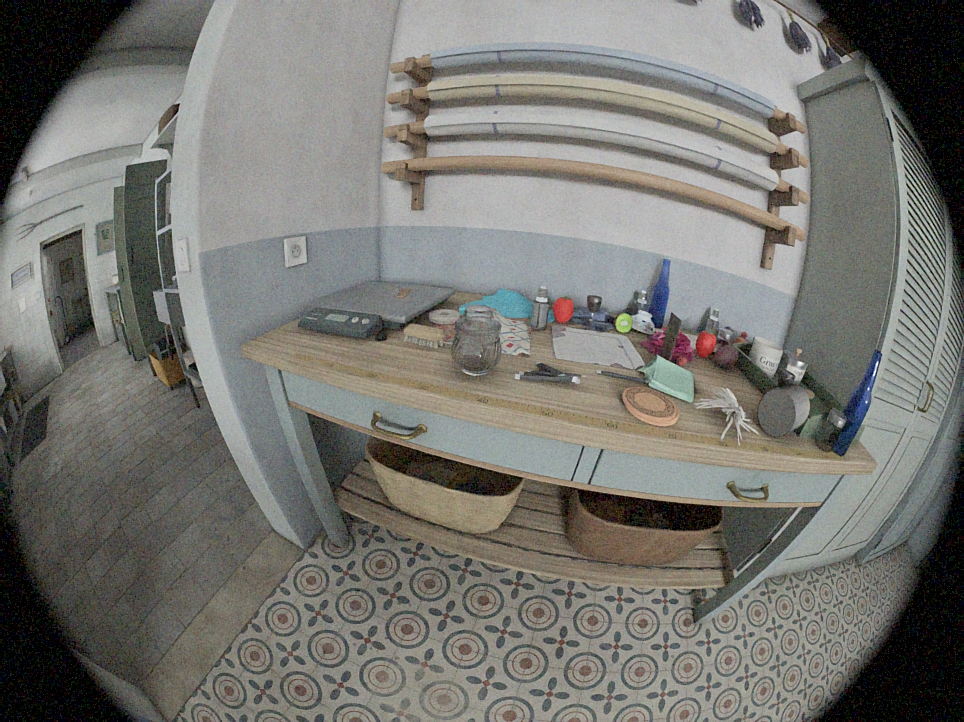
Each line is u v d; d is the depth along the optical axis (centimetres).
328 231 85.6
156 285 172.1
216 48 23.0
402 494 88.7
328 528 93.6
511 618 78.7
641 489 47.6
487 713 46.6
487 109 81.5
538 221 94.3
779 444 34.8
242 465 78.5
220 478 114.7
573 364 60.2
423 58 68.0
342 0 41.9
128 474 90.5
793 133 43.6
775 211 60.2
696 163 68.0
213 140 37.8
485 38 67.5
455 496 79.4
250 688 35.9
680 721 28.8
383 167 89.8
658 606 75.3
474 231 102.2
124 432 116.3
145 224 141.3
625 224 85.7
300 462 78.0
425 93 74.7
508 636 72.4
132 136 108.3
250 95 40.1
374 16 57.7
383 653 63.3
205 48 22.7
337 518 94.2
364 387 51.0
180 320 146.3
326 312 71.2
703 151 56.7
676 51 49.3
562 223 92.2
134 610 33.2
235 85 34.6
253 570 78.6
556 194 88.7
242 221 54.8
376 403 57.6
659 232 82.8
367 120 83.6
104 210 168.7
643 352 68.8
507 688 54.8
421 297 83.8
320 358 56.4
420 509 89.7
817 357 57.2
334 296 83.3
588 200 86.3
